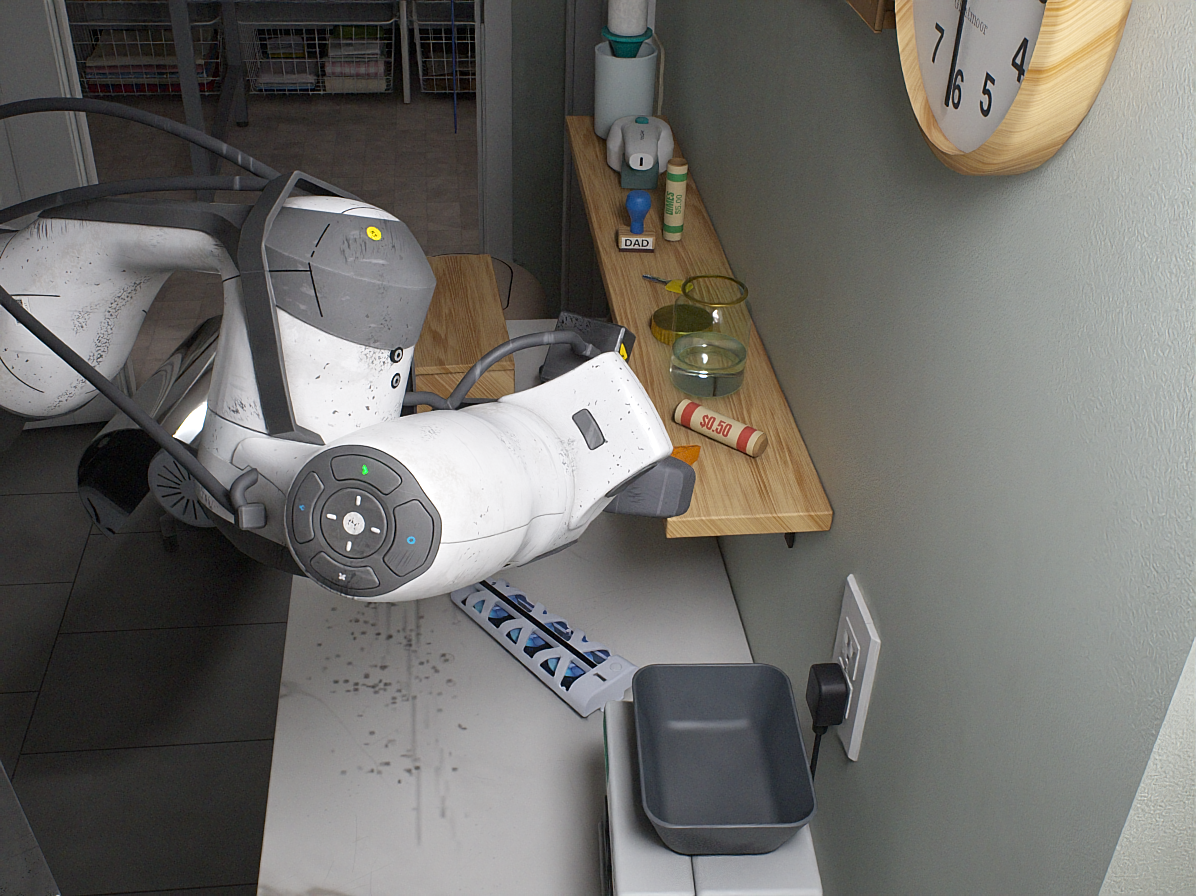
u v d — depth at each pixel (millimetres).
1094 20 543
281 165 4443
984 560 721
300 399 645
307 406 646
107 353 790
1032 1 582
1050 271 630
